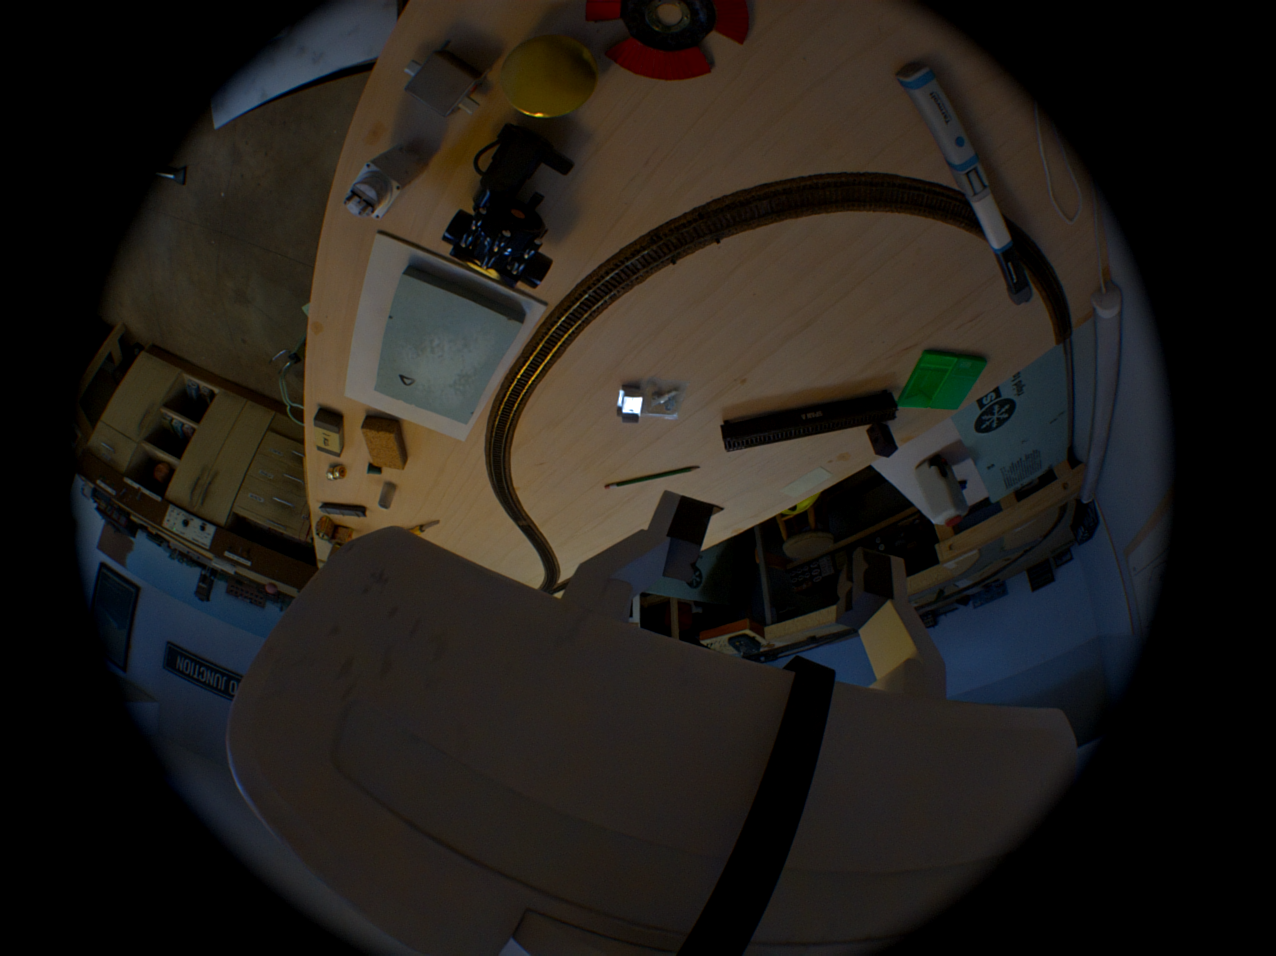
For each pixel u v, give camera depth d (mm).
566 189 331
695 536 104
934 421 592
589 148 297
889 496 2651
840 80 215
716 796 52
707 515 109
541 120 271
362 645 66
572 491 781
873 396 543
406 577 79
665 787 53
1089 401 602
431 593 77
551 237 375
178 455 1731
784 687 66
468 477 744
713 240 371
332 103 771
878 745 55
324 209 1116
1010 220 277
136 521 1209
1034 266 310
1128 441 421
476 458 694
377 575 78
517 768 54
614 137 288
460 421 576
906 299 406
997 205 269
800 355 499
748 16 177
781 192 320
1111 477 590
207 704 1290
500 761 55
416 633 70
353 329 451
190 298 1245
